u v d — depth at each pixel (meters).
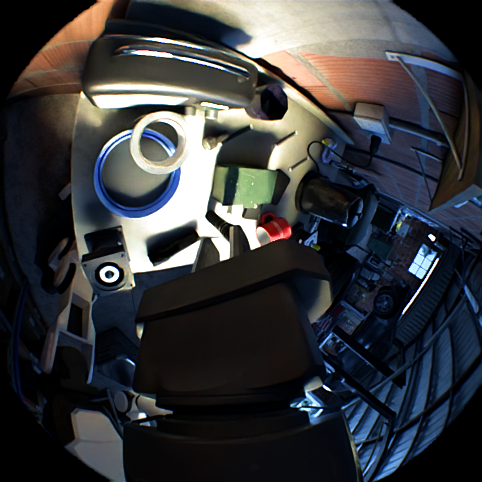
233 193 0.427
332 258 1.371
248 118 0.413
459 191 0.117
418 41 0.058
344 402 6.900
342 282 1.209
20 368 0.325
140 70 0.136
